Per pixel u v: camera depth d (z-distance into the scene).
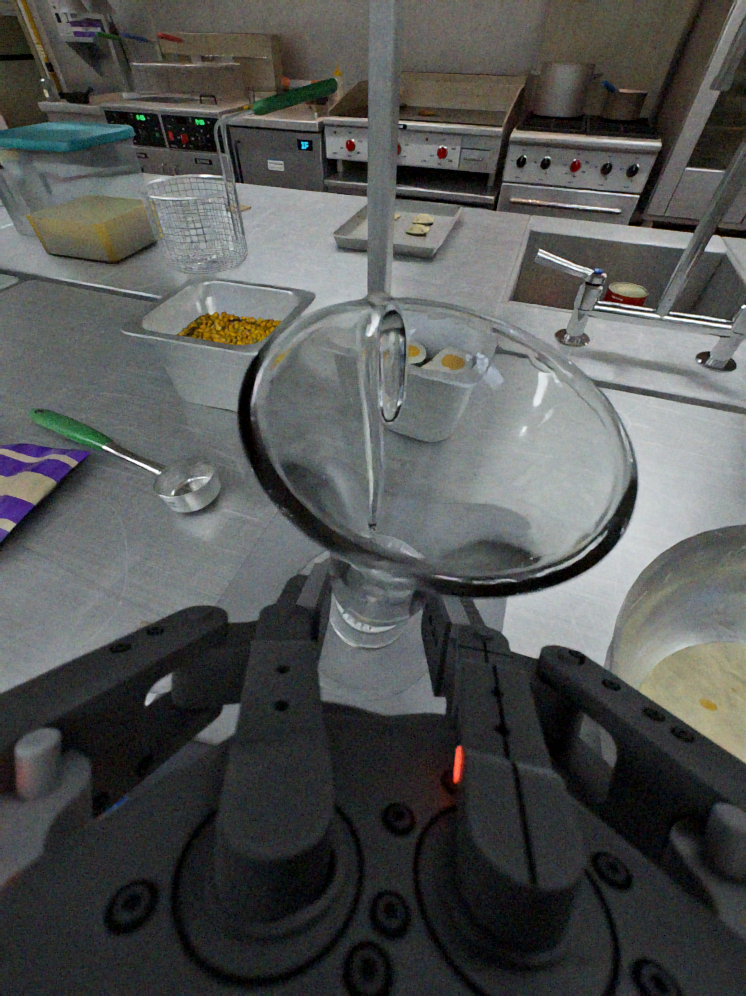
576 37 2.092
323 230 0.984
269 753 0.050
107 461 0.455
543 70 2.060
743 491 0.436
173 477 0.424
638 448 0.480
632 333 0.663
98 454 0.463
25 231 0.924
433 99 2.430
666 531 0.400
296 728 0.058
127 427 0.494
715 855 0.058
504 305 0.726
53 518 0.402
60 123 0.816
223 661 0.092
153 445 0.474
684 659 0.298
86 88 3.196
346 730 0.067
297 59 2.661
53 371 0.572
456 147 2.033
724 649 0.304
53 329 0.651
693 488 0.438
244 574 0.362
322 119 2.181
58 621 0.333
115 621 0.333
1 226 0.977
